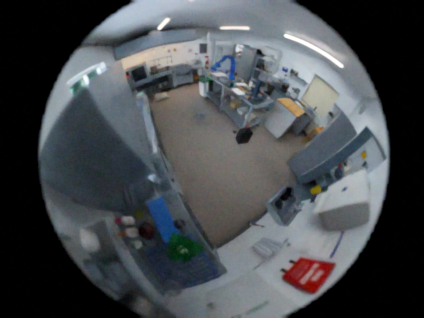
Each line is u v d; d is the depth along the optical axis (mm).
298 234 531
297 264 242
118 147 288
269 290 140
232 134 2485
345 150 767
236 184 1896
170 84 3435
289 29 503
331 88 1261
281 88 2466
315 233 375
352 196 172
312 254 236
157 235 703
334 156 1011
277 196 968
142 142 537
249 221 1567
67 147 100
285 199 996
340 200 251
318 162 1406
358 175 191
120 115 303
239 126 2406
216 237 1410
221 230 1476
